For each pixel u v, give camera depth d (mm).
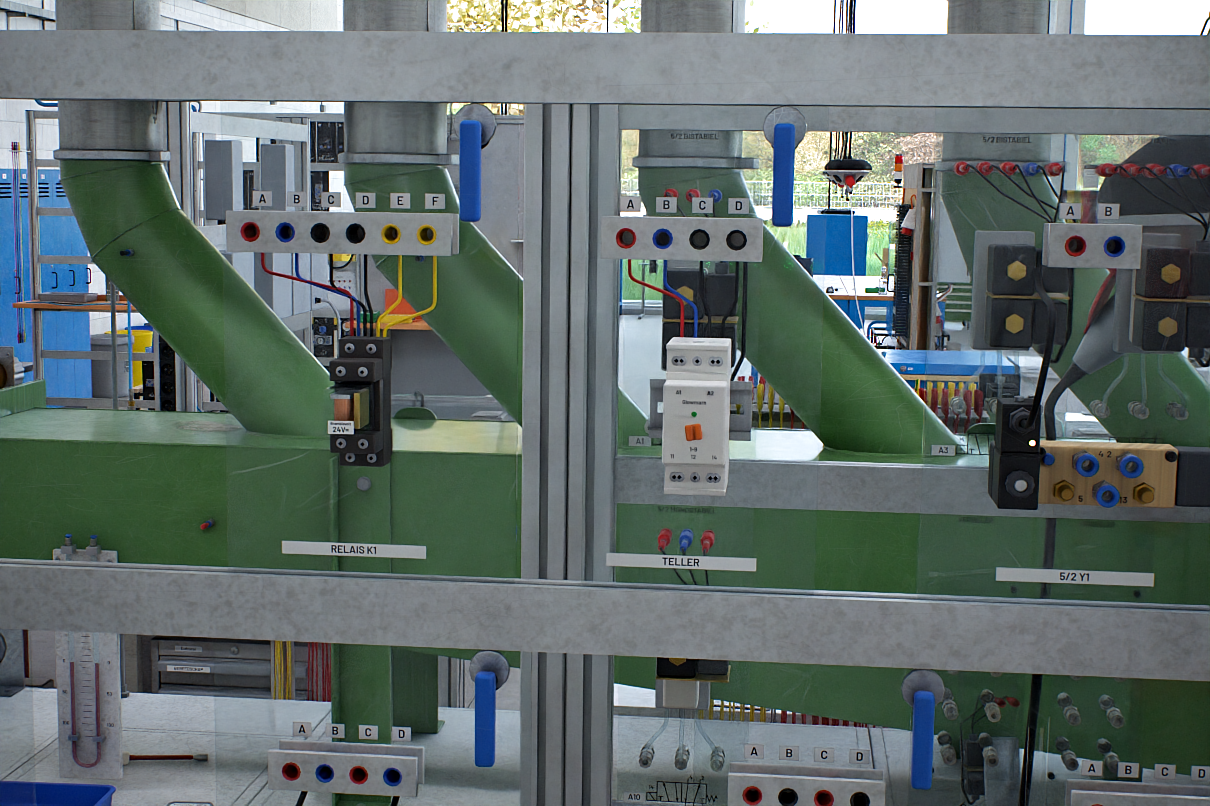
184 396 5150
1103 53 936
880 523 2462
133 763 2768
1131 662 978
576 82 970
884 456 2538
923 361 7903
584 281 1457
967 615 985
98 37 997
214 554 2580
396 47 979
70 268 12542
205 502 2571
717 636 1003
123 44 996
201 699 3110
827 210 20726
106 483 2584
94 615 1044
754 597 997
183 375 5142
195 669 4204
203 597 1035
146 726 2954
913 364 7822
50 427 2716
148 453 2571
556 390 1472
